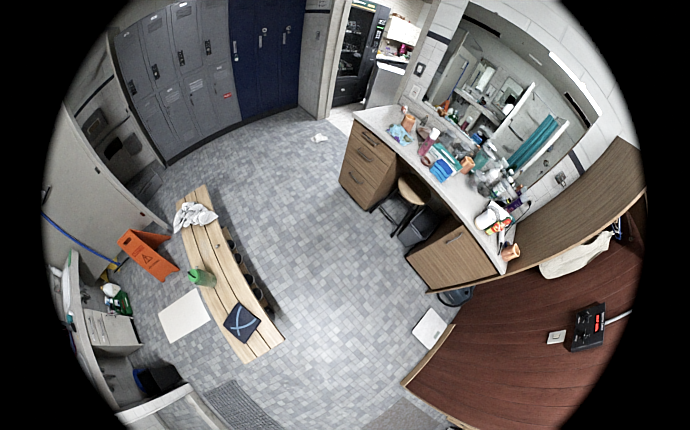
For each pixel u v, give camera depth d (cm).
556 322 31.2
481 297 121.3
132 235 60.8
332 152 200.1
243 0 58.1
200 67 95.5
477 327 93.7
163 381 36.5
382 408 83.6
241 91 157.2
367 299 131.3
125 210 60.7
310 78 186.1
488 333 78.3
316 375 94.9
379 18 131.5
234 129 194.4
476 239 78.3
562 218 41.4
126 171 110.5
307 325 113.8
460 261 94.5
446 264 106.3
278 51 141.3
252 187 159.3
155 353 57.8
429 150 95.5
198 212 87.2
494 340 67.7
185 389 48.7
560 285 43.9
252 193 156.2
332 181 179.6
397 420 75.6
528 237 65.6
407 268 149.8
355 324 120.1
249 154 178.2
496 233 77.9
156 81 65.9
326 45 132.1
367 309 127.4
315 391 87.3
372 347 112.5
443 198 83.6
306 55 163.0
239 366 84.8
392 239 160.9
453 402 47.2
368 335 117.1
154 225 114.5
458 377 64.1
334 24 110.4
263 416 63.9
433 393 65.2
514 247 63.7
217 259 83.7
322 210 161.8
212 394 61.3
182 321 86.6
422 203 123.3
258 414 63.8
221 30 76.0
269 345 68.4
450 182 87.3
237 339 65.5
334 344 109.9
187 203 81.5
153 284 90.0
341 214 163.4
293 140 199.6
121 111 58.0
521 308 67.1
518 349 44.3
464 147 92.3
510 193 86.5
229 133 190.3
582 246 29.2
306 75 187.7
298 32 130.7
